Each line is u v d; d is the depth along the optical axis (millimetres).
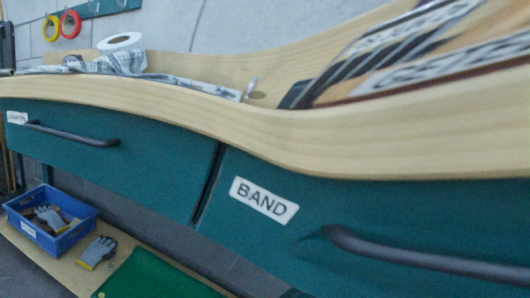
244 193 200
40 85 271
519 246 131
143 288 823
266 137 133
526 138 99
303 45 382
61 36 769
